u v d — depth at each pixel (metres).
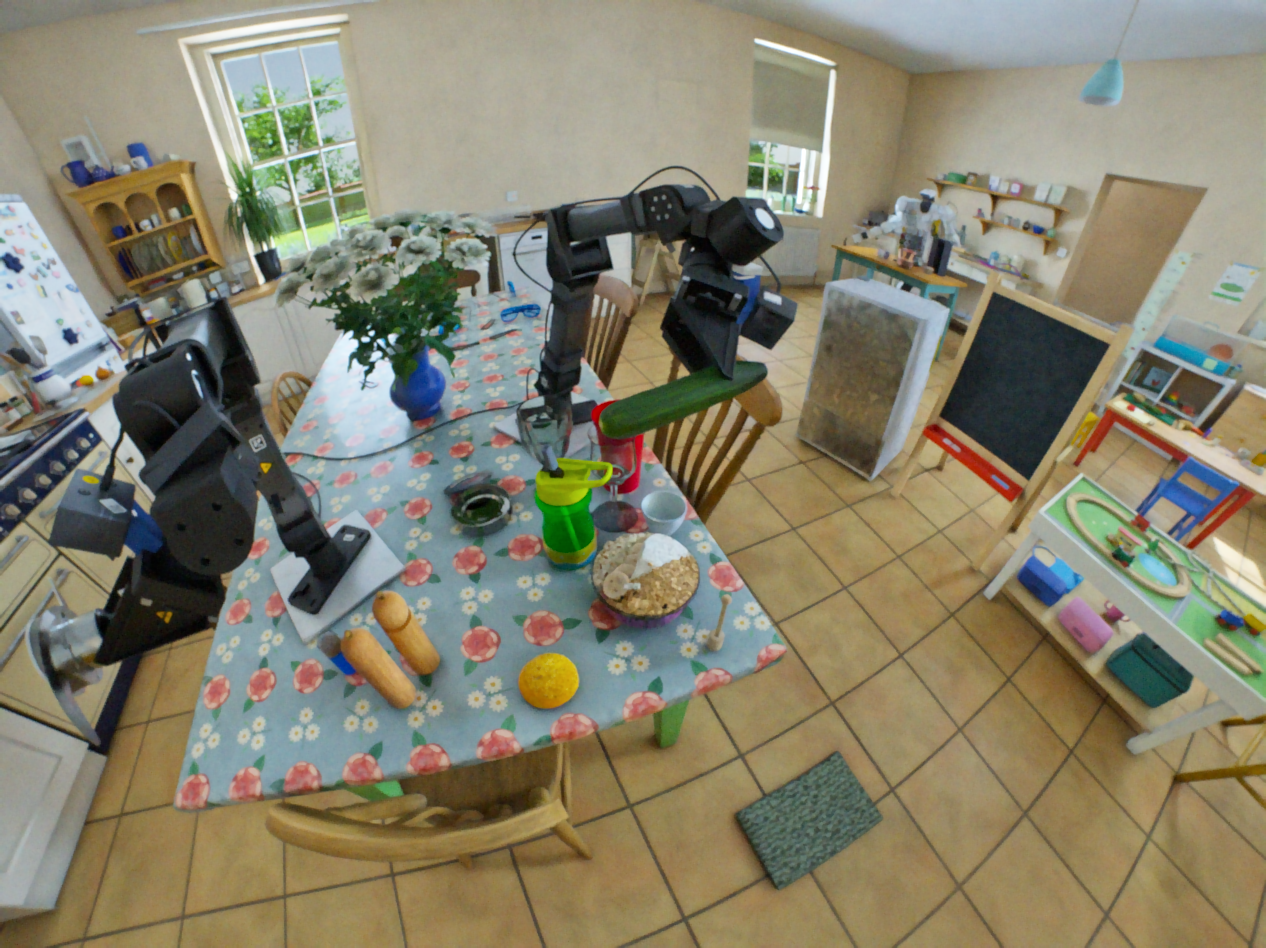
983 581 1.498
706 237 0.467
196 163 1.897
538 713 0.502
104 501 0.190
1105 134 2.050
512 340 1.369
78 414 1.045
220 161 1.977
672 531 0.698
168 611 0.229
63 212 1.589
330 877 0.786
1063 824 0.773
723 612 0.514
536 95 2.627
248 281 2.584
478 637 0.582
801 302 4.218
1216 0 0.963
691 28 2.559
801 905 0.771
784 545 1.711
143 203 1.850
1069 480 2.004
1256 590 1.237
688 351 0.471
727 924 0.757
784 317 0.443
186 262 2.126
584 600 0.632
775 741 1.132
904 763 1.019
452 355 0.918
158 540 0.230
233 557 0.220
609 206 0.527
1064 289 3.006
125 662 1.102
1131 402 1.832
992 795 0.887
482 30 2.146
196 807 0.352
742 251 0.427
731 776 1.064
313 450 0.944
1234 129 1.376
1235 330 1.742
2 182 1.197
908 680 1.226
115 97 1.432
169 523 0.185
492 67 2.361
